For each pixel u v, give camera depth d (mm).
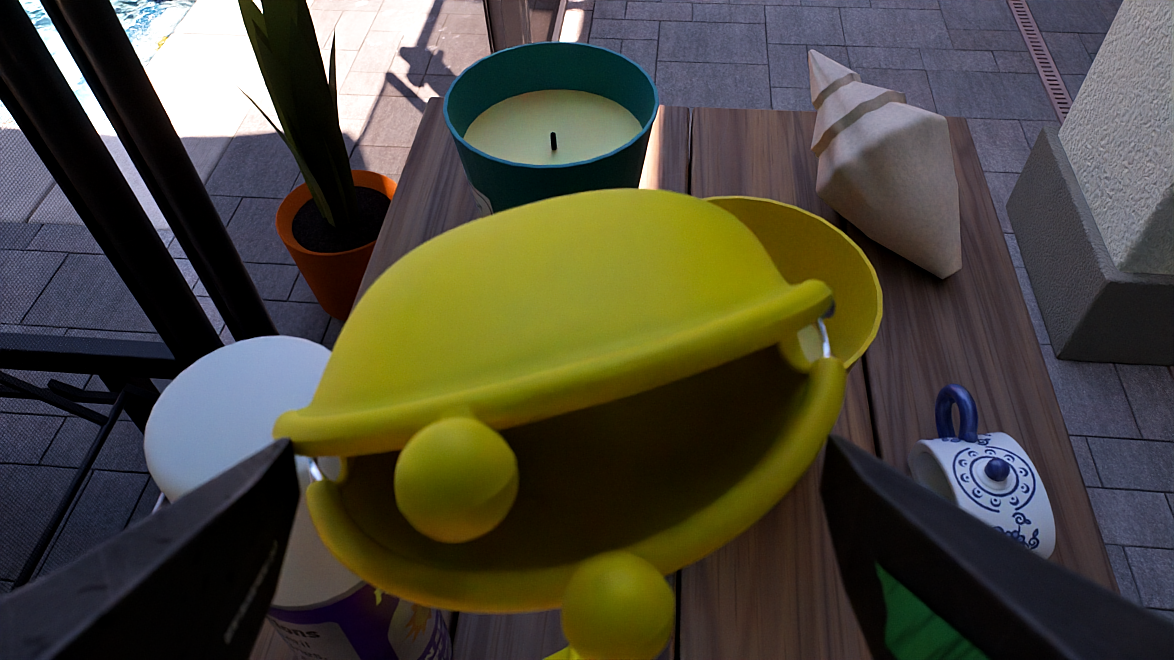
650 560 114
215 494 104
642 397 177
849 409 439
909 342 467
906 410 438
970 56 2078
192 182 549
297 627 261
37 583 85
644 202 142
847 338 389
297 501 125
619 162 436
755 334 111
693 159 575
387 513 145
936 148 467
